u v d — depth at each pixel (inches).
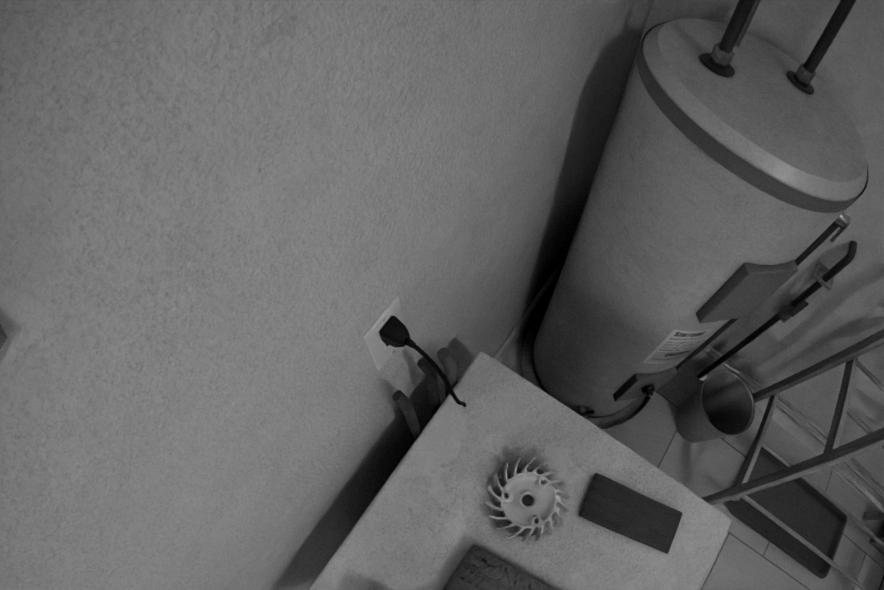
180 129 7.46
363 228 16.48
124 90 5.74
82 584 11.37
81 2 3.77
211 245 10.38
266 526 24.43
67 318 7.41
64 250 6.55
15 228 5.26
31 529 8.49
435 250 23.84
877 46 17.77
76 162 5.77
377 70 11.39
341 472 31.73
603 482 29.67
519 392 32.01
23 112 4.19
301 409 20.66
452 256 26.60
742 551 59.68
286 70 8.78
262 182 10.64
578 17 19.70
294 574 35.59
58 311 7.10
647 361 43.73
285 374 17.62
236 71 7.65
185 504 15.57
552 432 31.19
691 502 29.67
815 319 45.18
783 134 19.16
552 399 31.88
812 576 57.83
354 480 36.03
